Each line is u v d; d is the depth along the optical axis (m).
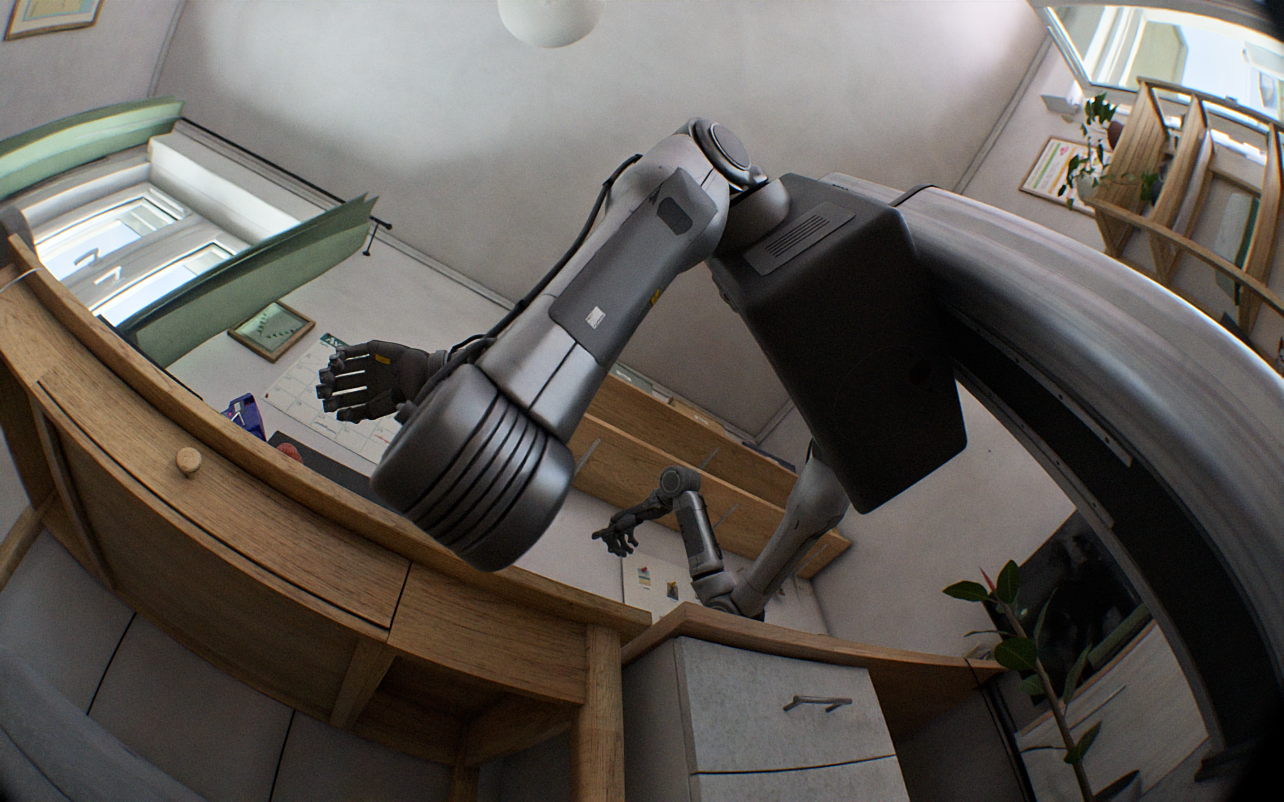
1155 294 0.165
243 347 1.109
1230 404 0.087
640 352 2.511
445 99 1.819
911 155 1.962
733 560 1.748
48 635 0.250
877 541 1.711
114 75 1.054
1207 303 0.604
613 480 1.556
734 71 1.798
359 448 1.150
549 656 0.448
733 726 0.427
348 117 1.806
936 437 0.482
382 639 0.357
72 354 0.275
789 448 2.539
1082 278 0.226
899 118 1.867
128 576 0.402
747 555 1.796
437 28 1.637
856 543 1.807
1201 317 0.124
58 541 0.381
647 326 2.436
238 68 1.552
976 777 0.763
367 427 1.223
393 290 1.846
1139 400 0.160
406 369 0.565
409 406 0.269
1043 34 1.447
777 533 0.795
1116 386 0.182
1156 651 0.350
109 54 0.916
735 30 1.695
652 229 0.383
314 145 1.852
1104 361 0.193
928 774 0.915
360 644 0.363
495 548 0.251
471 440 0.245
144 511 0.312
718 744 0.397
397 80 1.745
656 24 1.687
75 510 0.303
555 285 0.337
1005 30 1.502
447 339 1.815
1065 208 1.331
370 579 0.395
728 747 0.398
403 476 0.231
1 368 0.223
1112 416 0.192
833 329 0.408
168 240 1.257
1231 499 0.074
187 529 0.295
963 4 1.475
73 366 0.270
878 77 1.767
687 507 0.991
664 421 1.857
